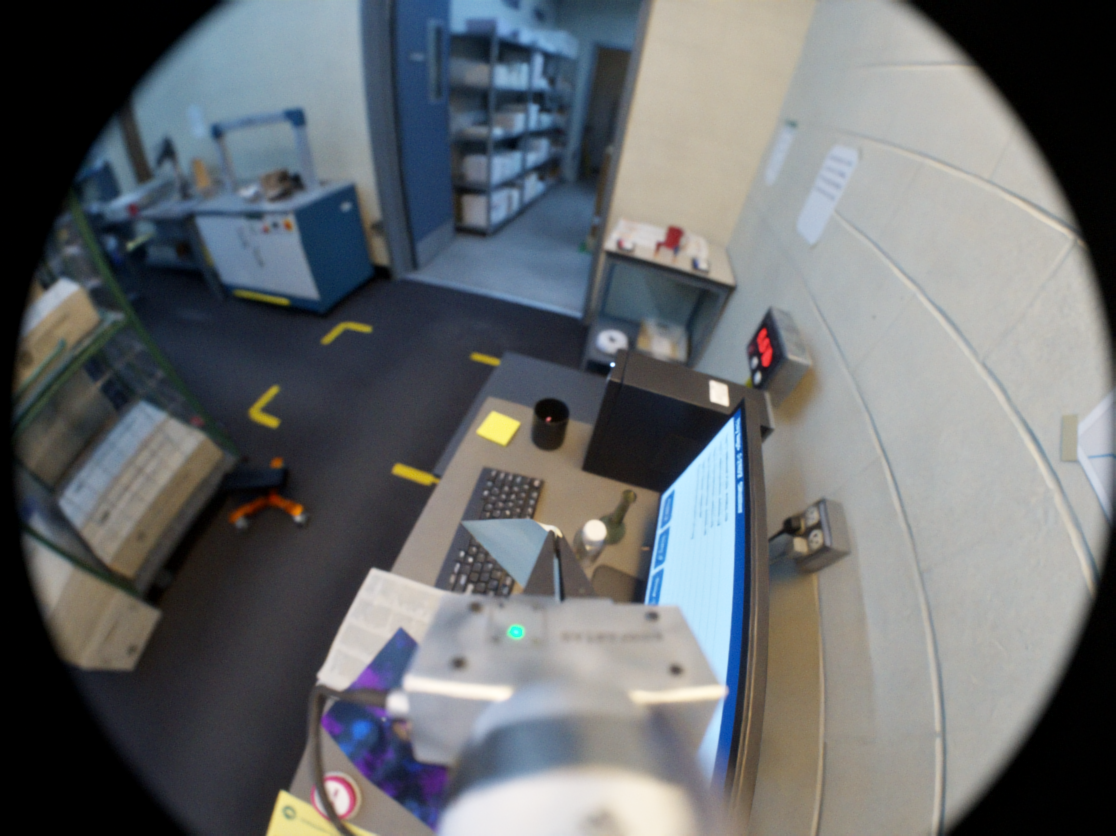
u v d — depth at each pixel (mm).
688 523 479
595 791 64
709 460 488
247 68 1367
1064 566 159
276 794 708
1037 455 218
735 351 1300
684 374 612
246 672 930
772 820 368
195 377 1719
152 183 1855
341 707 443
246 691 890
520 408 899
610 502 761
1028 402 237
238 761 734
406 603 564
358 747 405
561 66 3894
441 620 138
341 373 1887
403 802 377
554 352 2227
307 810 335
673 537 514
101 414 1202
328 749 405
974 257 321
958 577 283
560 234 3527
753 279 1270
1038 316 224
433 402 1838
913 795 203
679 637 140
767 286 1115
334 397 1770
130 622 785
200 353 1850
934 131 370
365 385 1852
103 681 683
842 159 700
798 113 1014
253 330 2042
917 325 436
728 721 227
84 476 887
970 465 307
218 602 1049
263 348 1943
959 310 352
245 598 1088
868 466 496
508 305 2511
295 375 1833
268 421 1610
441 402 1845
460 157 2936
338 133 1742
